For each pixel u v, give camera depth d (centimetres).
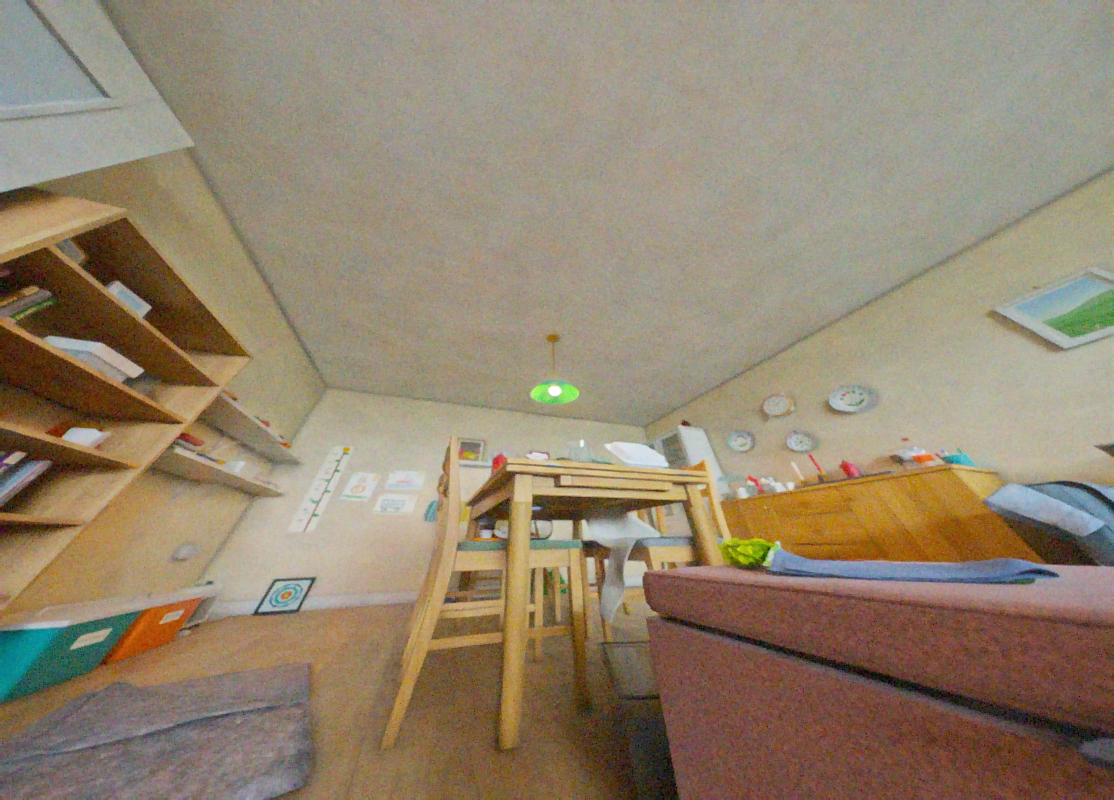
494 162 127.0
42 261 72.0
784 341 244.9
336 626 150.5
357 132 117.0
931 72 105.1
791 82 106.6
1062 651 13.4
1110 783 11.9
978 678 15.2
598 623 145.4
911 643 17.4
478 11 91.2
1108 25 96.1
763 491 214.2
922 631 17.1
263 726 60.4
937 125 118.6
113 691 74.2
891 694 17.7
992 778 14.2
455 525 86.3
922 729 16.4
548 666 94.7
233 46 96.5
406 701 61.8
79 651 92.6
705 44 98.1
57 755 53.1
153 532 148.0
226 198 137.9
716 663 27.6
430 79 104.2
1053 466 130.5
